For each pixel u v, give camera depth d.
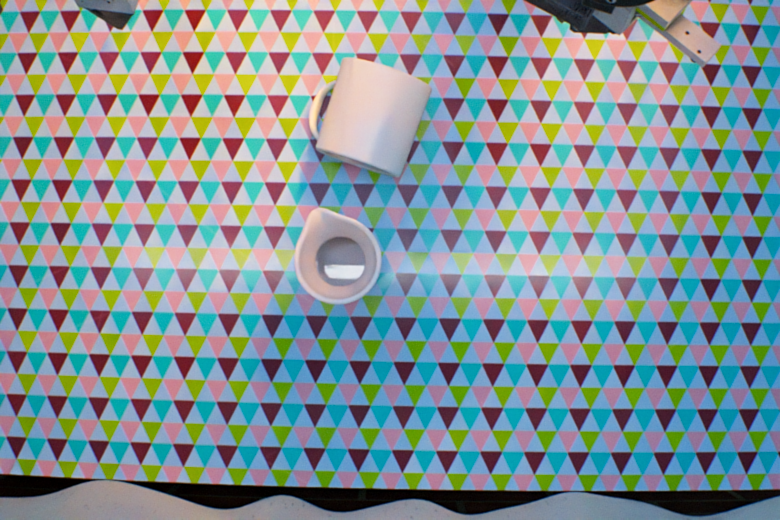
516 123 1.031
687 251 1.028
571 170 1.029
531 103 1.031
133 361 1.025
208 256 1.028
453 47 1.032
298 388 1.025
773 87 1.031
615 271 1.027
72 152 1.030
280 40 1.032
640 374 1.025
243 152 1.030
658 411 1.024
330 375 1.025
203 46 1.032
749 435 1.023
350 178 1.029
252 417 1.024
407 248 1.028
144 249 1.028
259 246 1.028
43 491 1.240
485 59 1.032
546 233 1.028
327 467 1.023
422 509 0.977
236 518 0.965
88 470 1.023
